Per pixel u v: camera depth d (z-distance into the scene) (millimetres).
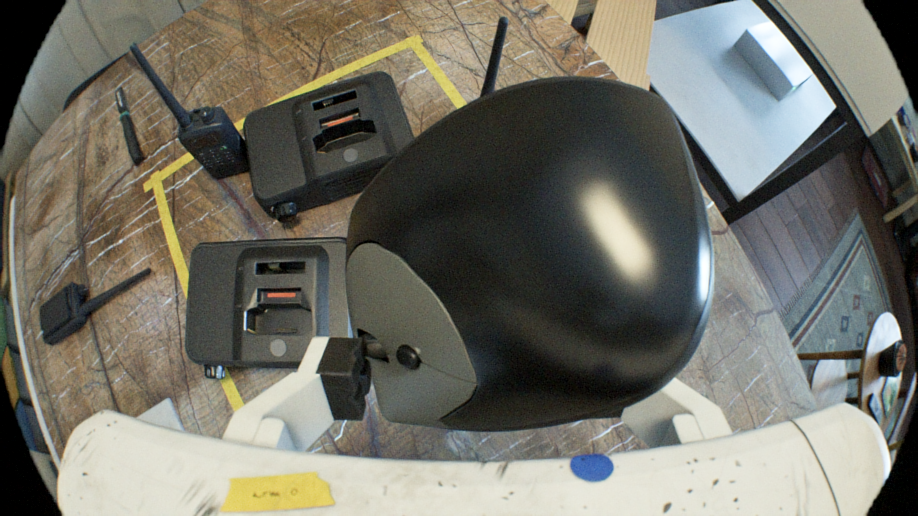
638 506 61
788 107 1334
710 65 1324
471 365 95
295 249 423
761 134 1265
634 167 78
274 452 72
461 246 89
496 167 86
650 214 76
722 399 476
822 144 787
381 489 66
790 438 66
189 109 519
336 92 470
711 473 64
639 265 74
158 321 440
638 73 766
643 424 103
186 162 497
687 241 75
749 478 61
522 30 597
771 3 687
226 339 394
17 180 456
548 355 82
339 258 427
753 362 492
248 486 63
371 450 431
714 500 59
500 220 84
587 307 76
